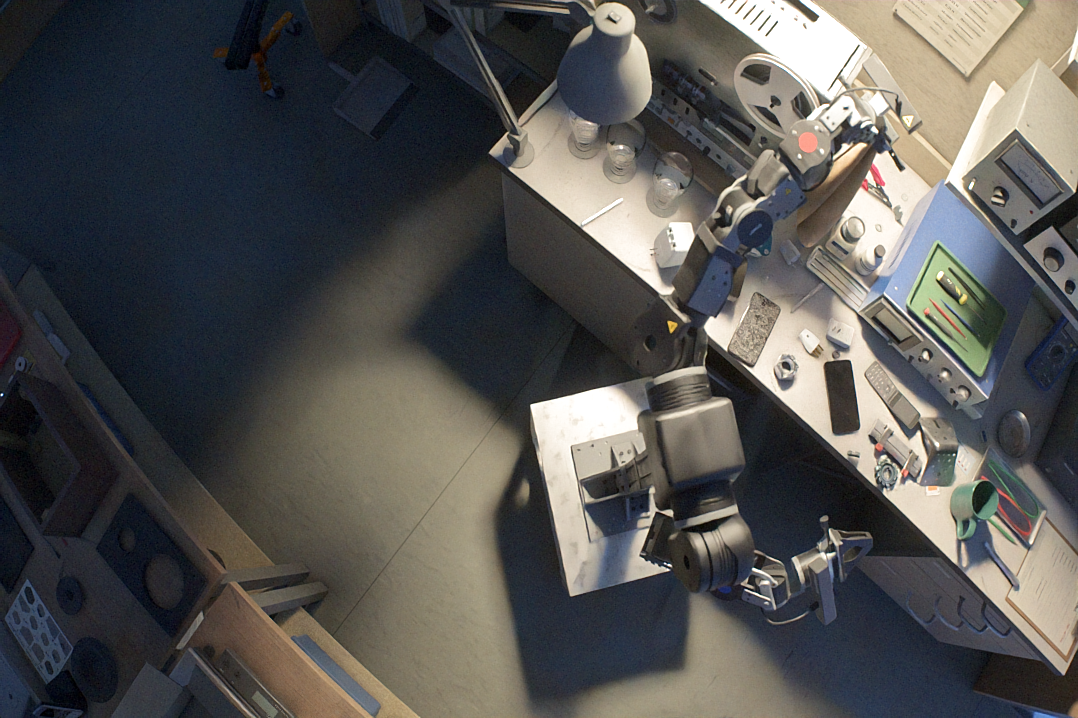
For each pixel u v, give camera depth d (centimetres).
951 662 212.4
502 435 226.3
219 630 136.5
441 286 235.3
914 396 149.2
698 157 155.4
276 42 254.2
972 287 138.5
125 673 133.3
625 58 99.8
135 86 250.8
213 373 228.2
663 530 118.8
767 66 116.6
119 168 243.2
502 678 211.5
